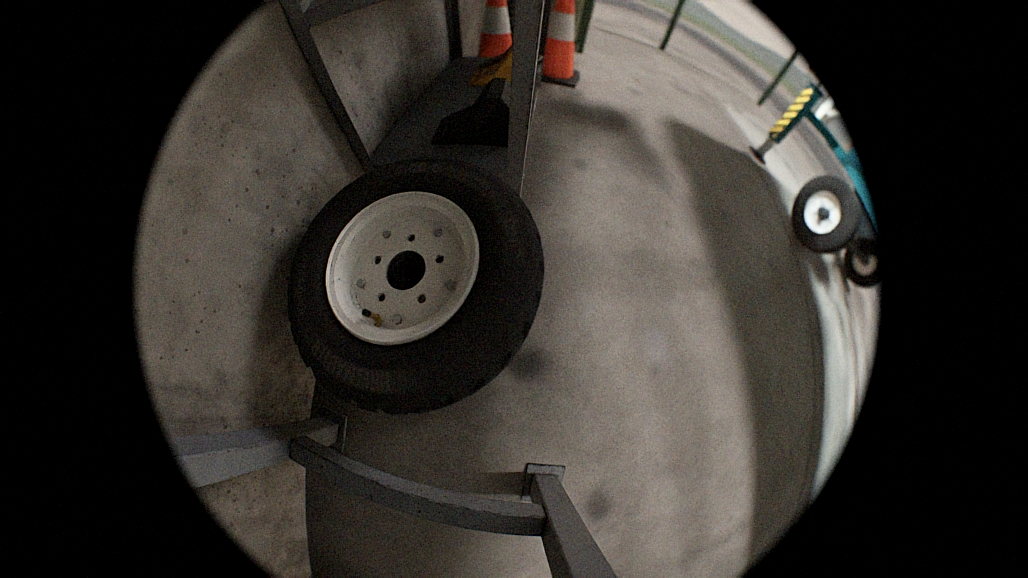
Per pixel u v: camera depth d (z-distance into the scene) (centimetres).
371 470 26.7
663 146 74.0
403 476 37.0
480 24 86.2
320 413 39.2
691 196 65.1
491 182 33.5
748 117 115.2
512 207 32.0
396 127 53.8
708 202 65.1
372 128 47.2
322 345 24.4
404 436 40.1
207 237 15.9
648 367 46.2
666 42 144.3
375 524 31.7
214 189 15.3
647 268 54.5
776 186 78.7
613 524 33.5
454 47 69.5
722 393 43.4
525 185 61.6
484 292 27.8
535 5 16.2
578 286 52.2
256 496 18.5
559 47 71.9
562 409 43.3
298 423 30.1
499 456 39.7
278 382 31.1
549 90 83.2
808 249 59.2
